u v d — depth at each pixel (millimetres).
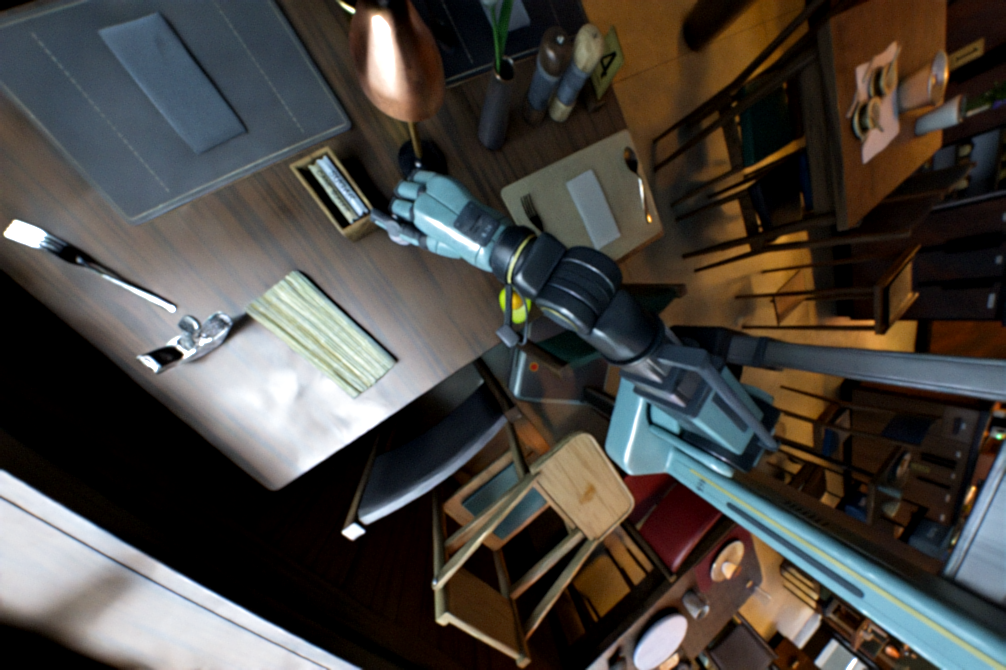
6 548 223
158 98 278
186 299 328
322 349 388
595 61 337
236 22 291
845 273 2148
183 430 385
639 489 1130
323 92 333
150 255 308
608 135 486
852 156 779
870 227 921
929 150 968
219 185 316
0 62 237
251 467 389
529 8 395
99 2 252
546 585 1132
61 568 240
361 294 399
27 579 232
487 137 395
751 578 1097
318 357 387
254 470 391
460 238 213
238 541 361
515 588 670
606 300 201
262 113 316
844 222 844
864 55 715
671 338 248
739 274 1758
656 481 1161
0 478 215
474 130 409
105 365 342
